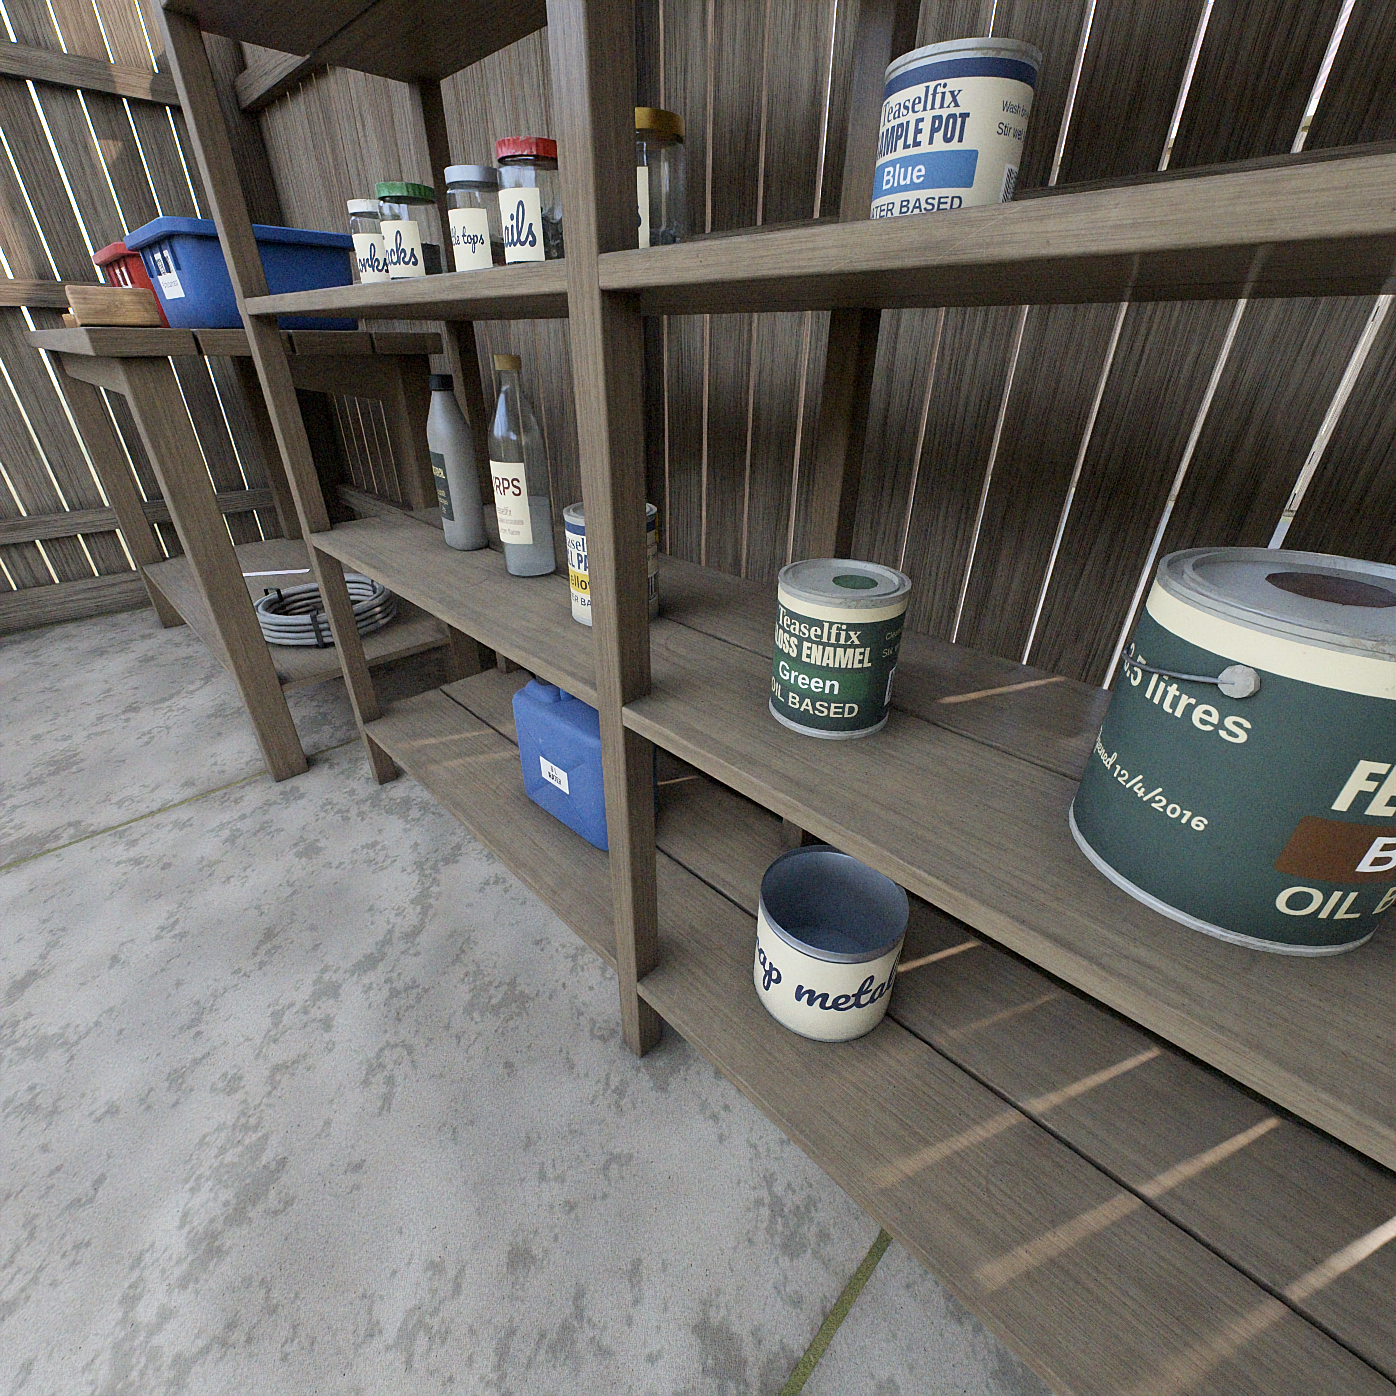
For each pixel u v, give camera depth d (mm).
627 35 412
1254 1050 323
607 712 644
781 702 591
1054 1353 520
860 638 528
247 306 992
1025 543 880
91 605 2291
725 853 1025
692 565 1016
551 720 982
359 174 1768
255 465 2505
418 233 843
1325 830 335
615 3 400
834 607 518
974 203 404
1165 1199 614
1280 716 326
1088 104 687
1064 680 677
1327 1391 502
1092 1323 536
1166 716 374
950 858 443
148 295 1119
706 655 726
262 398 2173
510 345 1547
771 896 829
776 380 1067
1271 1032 332
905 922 742
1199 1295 552
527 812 1111
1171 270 309
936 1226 594
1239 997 350
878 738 576
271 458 2249
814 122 889
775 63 899
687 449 1258
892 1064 727
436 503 1478
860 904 845
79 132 1921
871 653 537
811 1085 706
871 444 988
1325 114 579
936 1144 655
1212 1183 626
